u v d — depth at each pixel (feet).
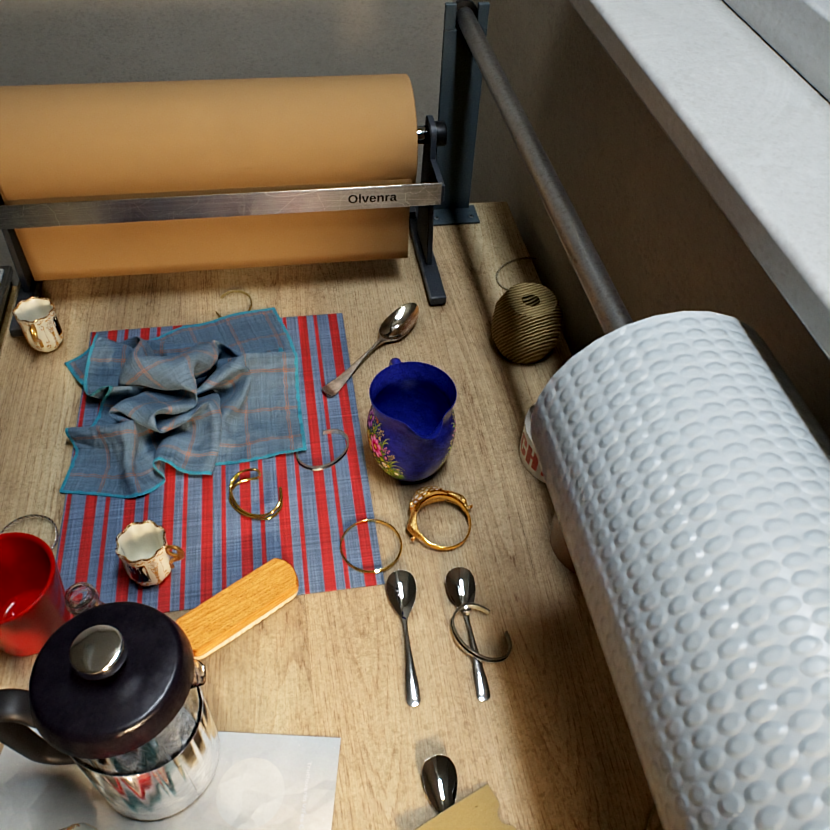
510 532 2.885
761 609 1.347
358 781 2.287
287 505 2.909
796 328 2.037
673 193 2.611
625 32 2.295
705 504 1.489
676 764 1.360
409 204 3.371
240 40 4.943
